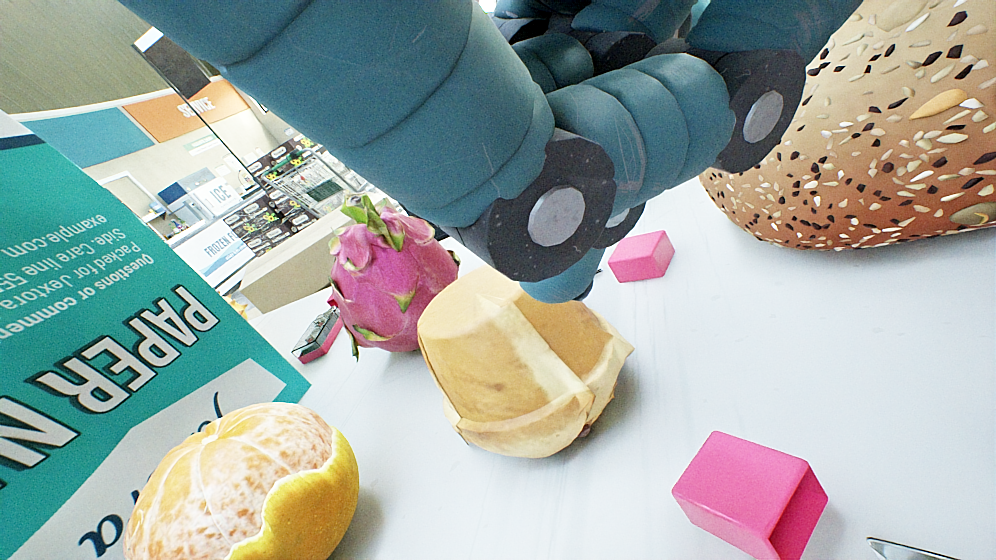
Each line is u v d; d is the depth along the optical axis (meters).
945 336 0.155
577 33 0.083
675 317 0.220
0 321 0.247
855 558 0.122
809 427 0.149
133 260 0.293
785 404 0.159
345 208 0.267
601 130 0.055
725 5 0.066
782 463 0.128
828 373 0.160
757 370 0.175
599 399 0.175
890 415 0.142
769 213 0.193
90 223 0.283
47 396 0.249
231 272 6.429
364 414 0.288
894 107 0.156
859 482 0.132
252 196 7.102
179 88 4.050
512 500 0.182
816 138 0.169
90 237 0.281
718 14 0.067
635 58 0.080
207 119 10.714
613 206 0.060
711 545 0.136
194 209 9.072
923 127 0.155
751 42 0.064
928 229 0.172
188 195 9.026
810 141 0.170
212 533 0.166
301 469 0.183
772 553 0.120
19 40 8.801
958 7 0.149
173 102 10.215
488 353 0.168
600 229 0.059
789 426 0.152
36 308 0.256
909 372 0.150
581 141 0.050
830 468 0.138
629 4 0.079
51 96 8.694
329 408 0.318
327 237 1.823
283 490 0.175
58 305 0.261
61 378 0.254
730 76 0.062
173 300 0.303
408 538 0.192
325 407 0.322
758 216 0.198
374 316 0.267
